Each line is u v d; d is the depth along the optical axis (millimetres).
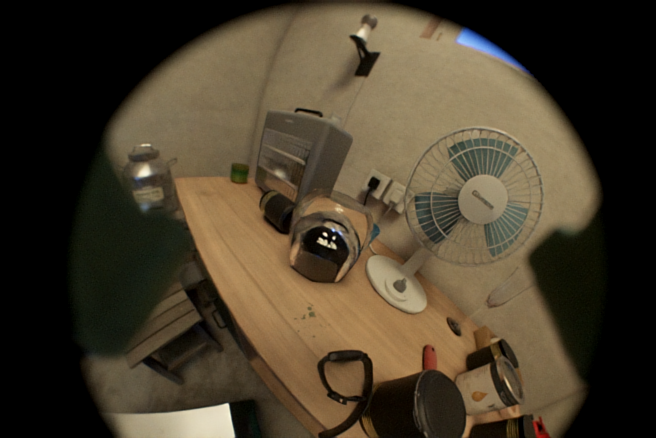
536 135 162
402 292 323
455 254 436
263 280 227
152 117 297
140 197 348
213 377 621
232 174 419
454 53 160
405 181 447
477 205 178
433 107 296
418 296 351
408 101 324
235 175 421
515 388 144
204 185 353
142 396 352
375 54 273
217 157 739
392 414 105
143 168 304
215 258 212
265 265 250
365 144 467
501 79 136
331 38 289
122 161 305
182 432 112
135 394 332
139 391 356
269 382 669
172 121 394
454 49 151
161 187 408
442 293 497
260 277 228
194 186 329
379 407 122
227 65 350
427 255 312
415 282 382
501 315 389
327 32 273
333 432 115
